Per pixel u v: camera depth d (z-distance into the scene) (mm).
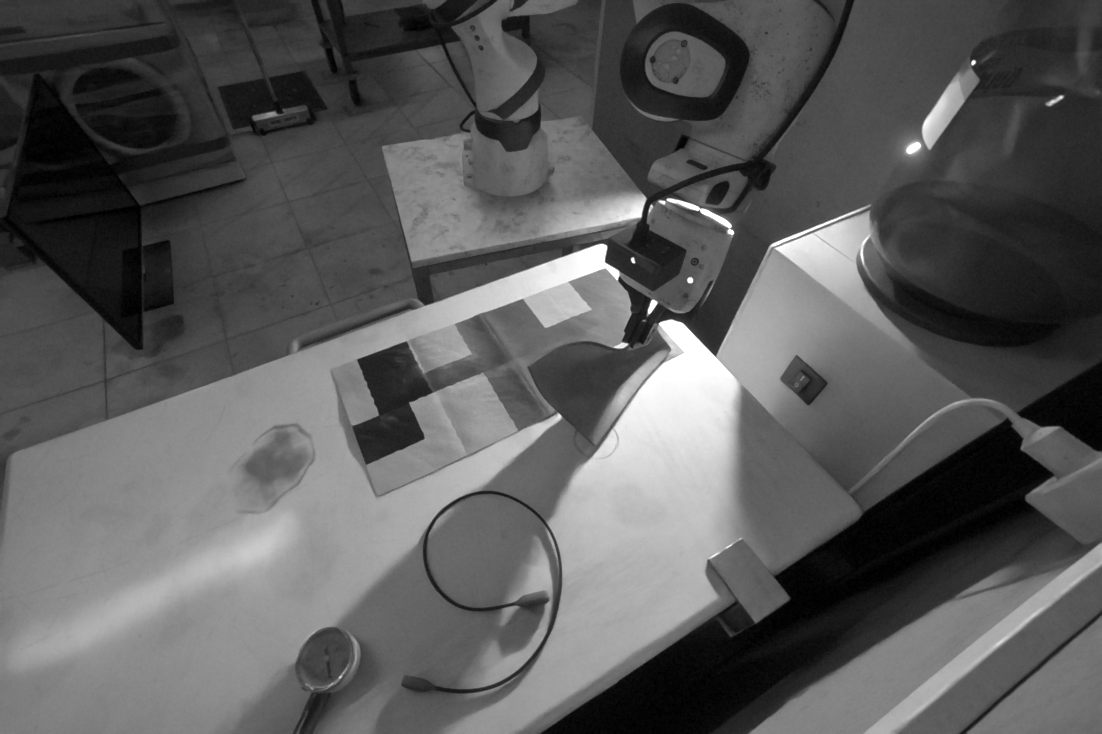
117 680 490
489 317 779
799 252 695
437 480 617
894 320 617
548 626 518
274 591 538
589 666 496
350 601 532
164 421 667
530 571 551
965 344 594
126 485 612
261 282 2074
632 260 492
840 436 724
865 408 668
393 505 597
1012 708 243
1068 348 590
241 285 2063
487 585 542
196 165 2350
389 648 505
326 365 725
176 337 1889
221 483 613
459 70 3338
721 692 819
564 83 3223
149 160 2205
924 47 808
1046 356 583
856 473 724
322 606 529
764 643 1085
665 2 523
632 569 553
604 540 572
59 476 619
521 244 881
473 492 604
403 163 1023
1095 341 597
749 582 539
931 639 408
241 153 2689
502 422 667
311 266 2135
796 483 615
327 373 716
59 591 539
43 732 468
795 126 1044
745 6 429
